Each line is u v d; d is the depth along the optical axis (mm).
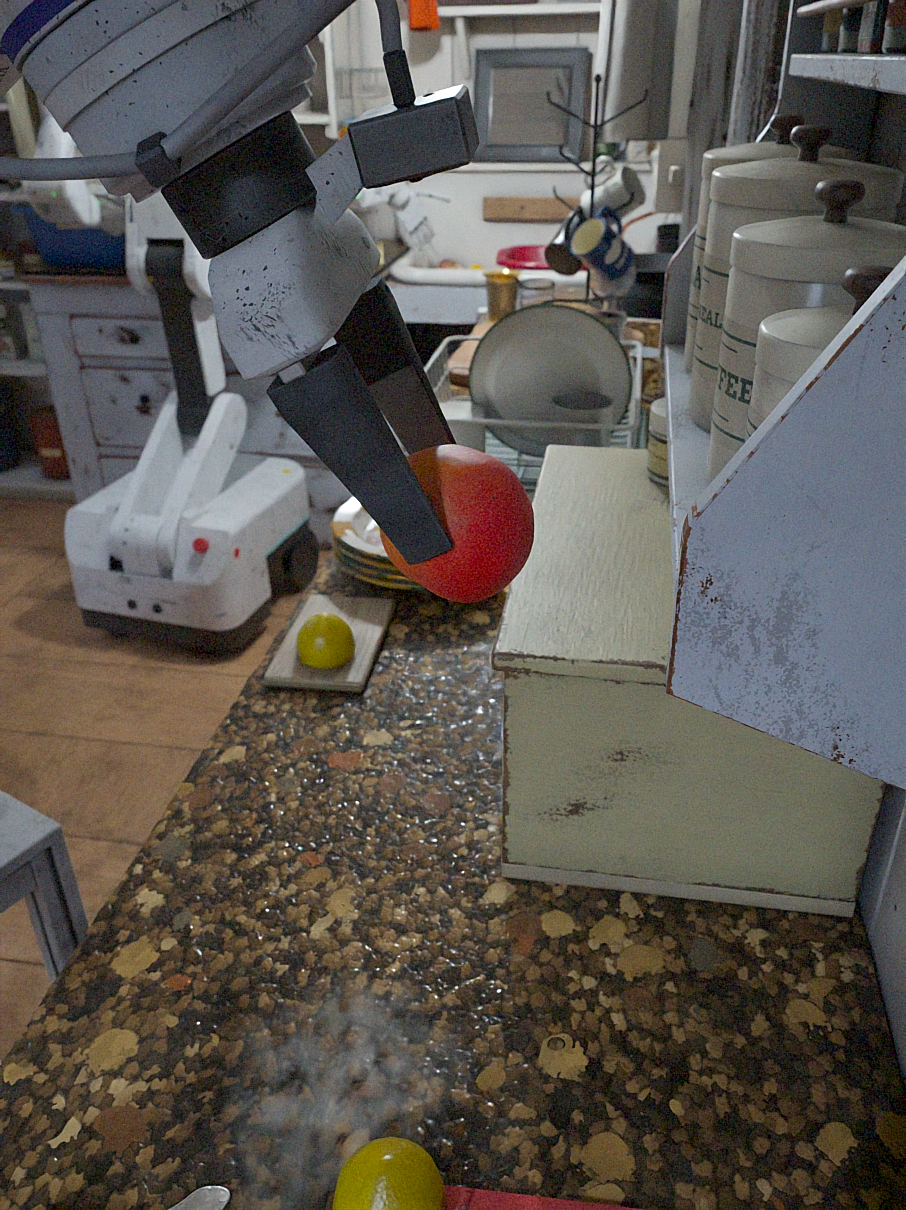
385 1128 558
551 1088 578
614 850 696
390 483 399
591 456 929
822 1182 528
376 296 443
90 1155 547
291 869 738
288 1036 612
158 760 2313
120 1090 581
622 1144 548
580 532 782
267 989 643
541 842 704
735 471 402
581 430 1239
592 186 1837
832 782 635
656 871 698
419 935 680
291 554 2938
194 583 2566
